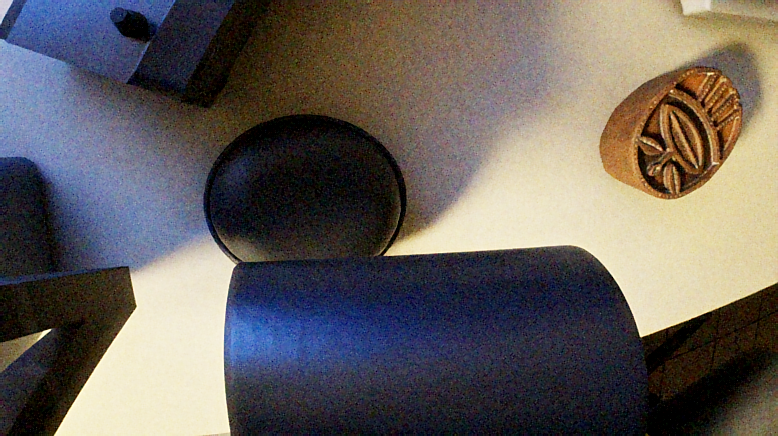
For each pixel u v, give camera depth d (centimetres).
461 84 23.0
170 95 13.8
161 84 13.5
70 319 7.7
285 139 18.9
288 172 19.0
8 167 16.7
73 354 7.6
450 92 23.0
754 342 132.8
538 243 25.4
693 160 22.1
